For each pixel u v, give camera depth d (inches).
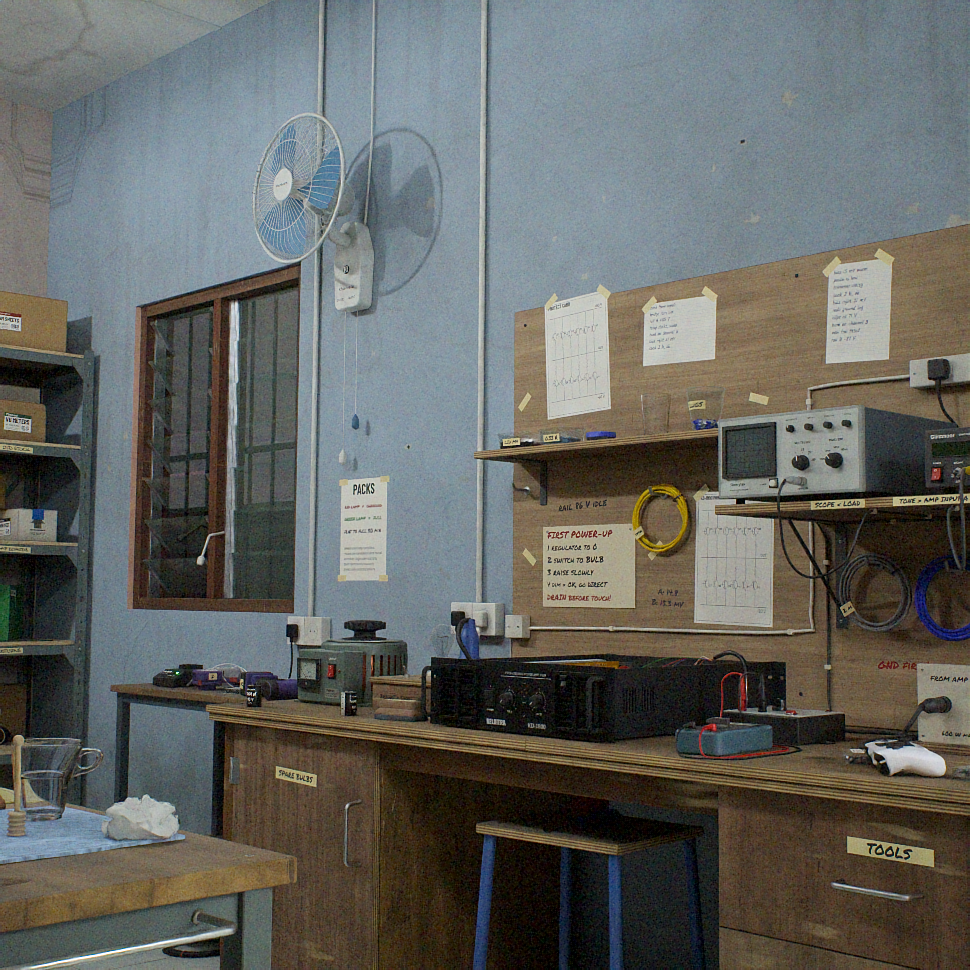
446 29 162.33
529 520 146.61
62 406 224.17
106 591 210.37
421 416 161.16
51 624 222.17
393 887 119.85
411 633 160.01
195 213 199.09
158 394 208.89
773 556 124.57
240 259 190.09
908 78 118.76
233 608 187.59
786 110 127.50
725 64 132.85
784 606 123.42
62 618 219.69
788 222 126.57
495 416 152.35
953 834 81.43
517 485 148.21
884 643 116.19
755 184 129.46
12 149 227.80
